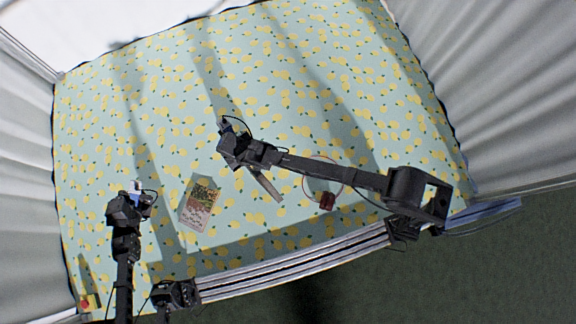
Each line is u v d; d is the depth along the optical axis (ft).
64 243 3.219
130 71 3.904
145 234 3.281
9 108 2.741
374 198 3.385
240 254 3.227
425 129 3.619
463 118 3.326
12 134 2.735
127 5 3.314
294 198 3.398
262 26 4.067
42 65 3.440
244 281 3.057
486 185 3.179
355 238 3.136
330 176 1.918
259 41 3.990
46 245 2.896
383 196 1.654
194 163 3.518
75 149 3.585
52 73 3.722
